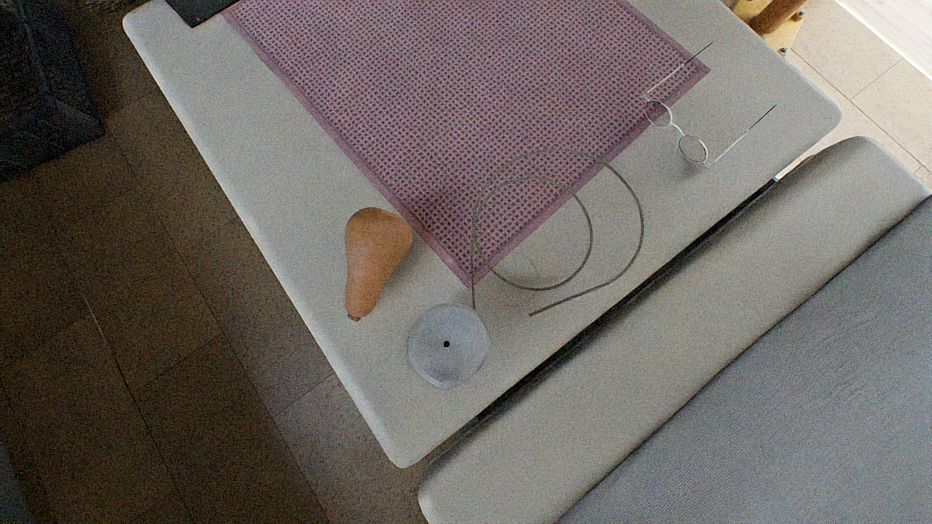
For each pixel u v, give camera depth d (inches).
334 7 17.14
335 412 35.90
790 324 13.19
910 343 12.25
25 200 41.60
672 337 13.60
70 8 47.71
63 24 46.69
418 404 13.21
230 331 37.86
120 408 36.31
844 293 13.14
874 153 15.15
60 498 34.56
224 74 16.54
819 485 12.01
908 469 12.30
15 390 36.87
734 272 14.12
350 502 34.09
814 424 12.02
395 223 12.49
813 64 44.00
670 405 13.06
